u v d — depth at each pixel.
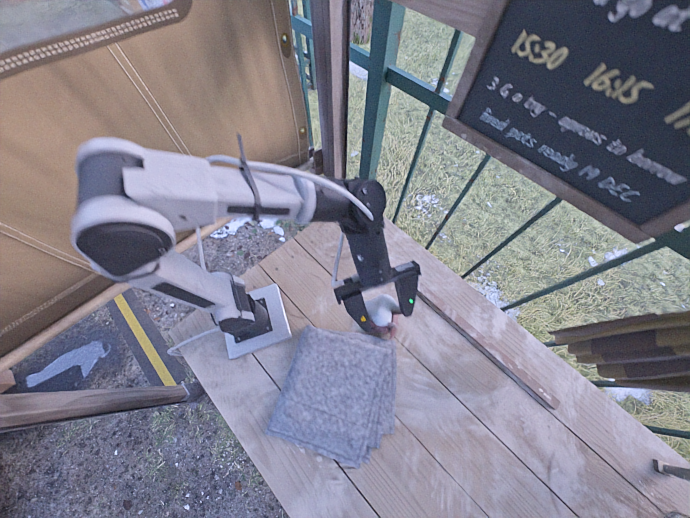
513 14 0.261
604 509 0.445
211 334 0.568
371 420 0.477
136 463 1.135
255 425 0.493
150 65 2.580
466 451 0.481
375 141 0.763
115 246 0.181
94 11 3.106
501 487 0.458
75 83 2.421
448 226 1.740
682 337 0.307
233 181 0.225
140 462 1.137
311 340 0.533
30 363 1.308
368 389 0.500
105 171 0.180
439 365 0.549
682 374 0.332
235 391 0.518
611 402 0.523
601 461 0.477
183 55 1.263
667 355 0.337
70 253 1.600
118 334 1.385
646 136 0.247
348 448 0.468
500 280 1.570
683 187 0.251
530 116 0.309
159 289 0.282
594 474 0.468
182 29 1.095
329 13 0.430
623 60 0.227
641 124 0.245
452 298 0.618
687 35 0.195
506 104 0.320
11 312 1.424
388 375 0.522
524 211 1.805
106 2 3.230
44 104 1.711
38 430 1.179
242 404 0.508
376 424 0.480
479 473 0.466
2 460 1.124
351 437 0.467
